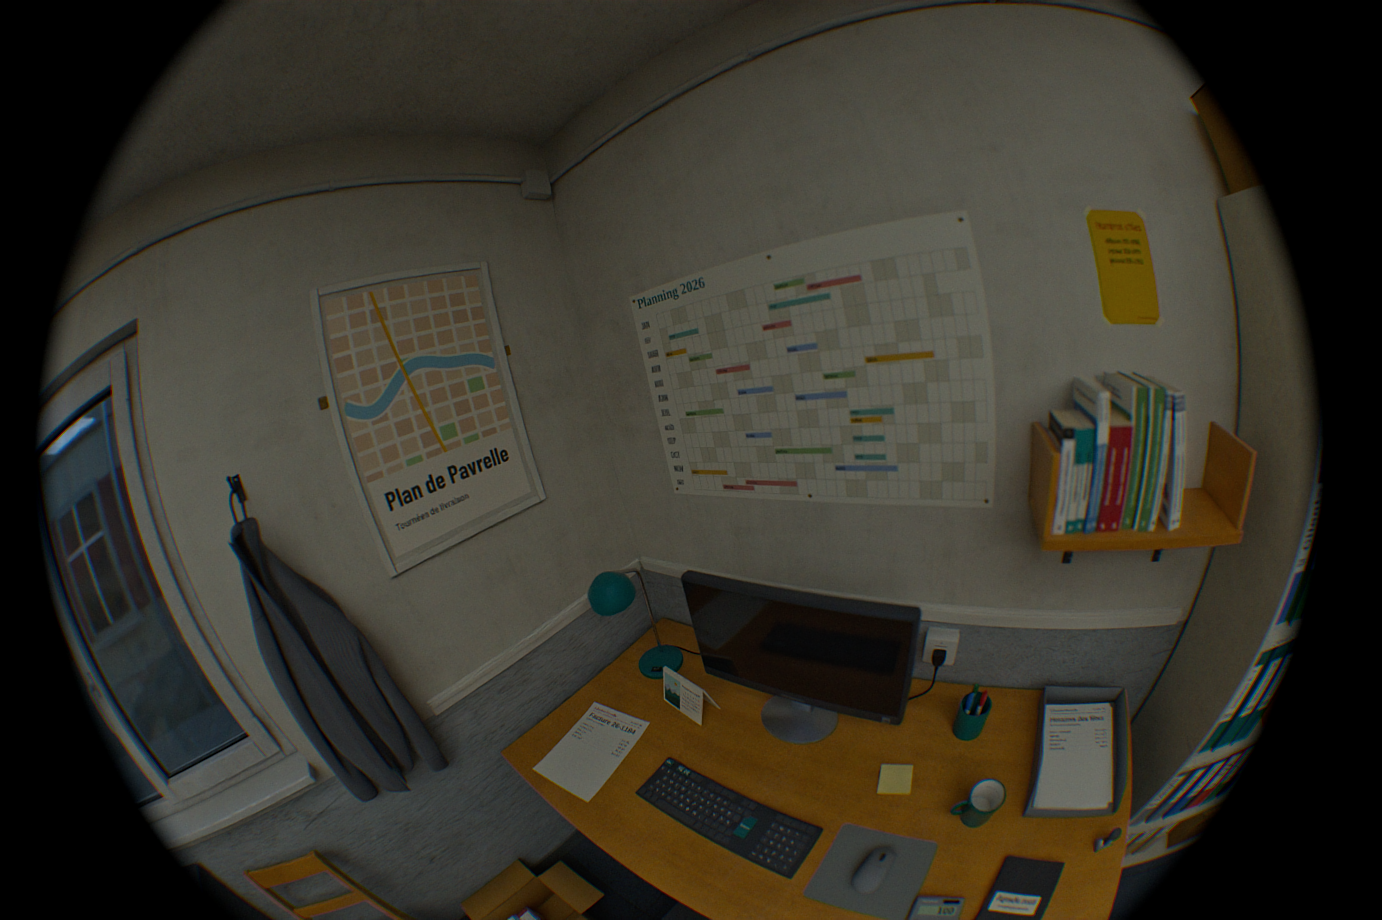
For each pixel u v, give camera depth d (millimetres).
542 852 958
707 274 888
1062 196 368
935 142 482
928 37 363
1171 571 353
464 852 733
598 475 1291
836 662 708
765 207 746
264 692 444
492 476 993
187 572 340
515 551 1050
